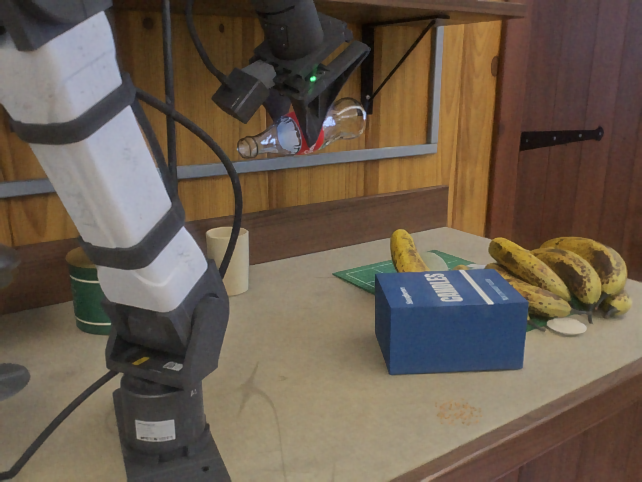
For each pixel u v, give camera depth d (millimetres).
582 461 615
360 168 1034
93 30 313
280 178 950
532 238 1374
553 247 783
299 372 594
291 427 501
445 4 777
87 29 309
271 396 549
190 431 445
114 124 346
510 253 770
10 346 654
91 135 326
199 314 427
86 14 292
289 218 949
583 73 1336
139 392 428
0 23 299
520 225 1337
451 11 787
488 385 567
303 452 468
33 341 666
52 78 298
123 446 446
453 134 1143
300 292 813
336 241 1014
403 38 1020
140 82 788
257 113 896
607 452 643
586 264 722
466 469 459
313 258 965
